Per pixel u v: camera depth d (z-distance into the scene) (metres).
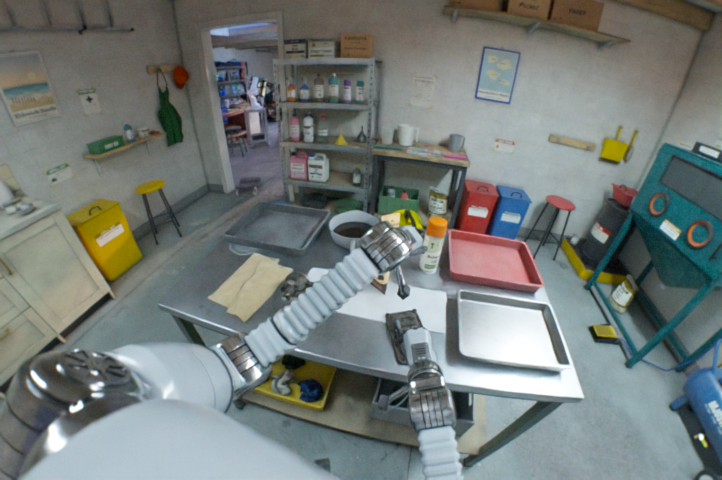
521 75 1.971
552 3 1.468
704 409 0.933
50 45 1.300
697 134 1.464
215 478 0.083
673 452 0.964
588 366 1.492
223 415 0.137
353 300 0.824
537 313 0.788
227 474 0.086
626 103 1.815
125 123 1.957
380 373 0.643
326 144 2.397
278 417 1.257
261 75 9.467
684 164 1.364
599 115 1.947
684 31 1.346
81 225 1.617
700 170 1.341
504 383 0.599
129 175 2.256
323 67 2.322
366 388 1.221
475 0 1.577
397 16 1.939
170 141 2.585
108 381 0.147
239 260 0.960
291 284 0.810
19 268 1.113
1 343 1.020
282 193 3.478
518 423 0.745
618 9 1.451
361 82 2.050
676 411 1.148
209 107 2.772
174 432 0.099
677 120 1.655
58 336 1.366
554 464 1.036
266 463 0.100
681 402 1.107
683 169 1.383
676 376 1.344
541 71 1.904
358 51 1.893
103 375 0.151
